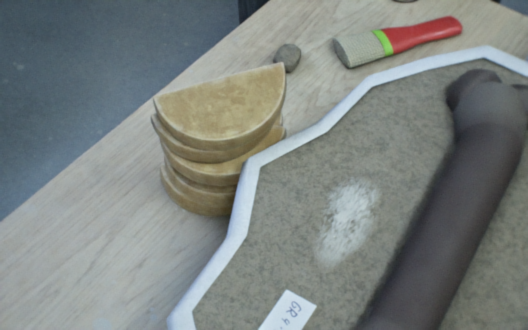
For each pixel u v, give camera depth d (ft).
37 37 7.633
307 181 2.525
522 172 2.565
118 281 2.761
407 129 2.682
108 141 3.196
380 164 2.580
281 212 2.438
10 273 2.775
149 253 2.840
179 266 2.806
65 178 3.064
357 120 2.709
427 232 2.280
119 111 6.991
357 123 2.699
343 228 2.398
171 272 2.789
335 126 2.688
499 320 2.208
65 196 3.006
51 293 2.725
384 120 2.708
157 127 2.666
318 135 2.649
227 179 2.687
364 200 2.471
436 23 3.649
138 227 2.916
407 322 2.078
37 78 7.254
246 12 5.971
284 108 3.336
